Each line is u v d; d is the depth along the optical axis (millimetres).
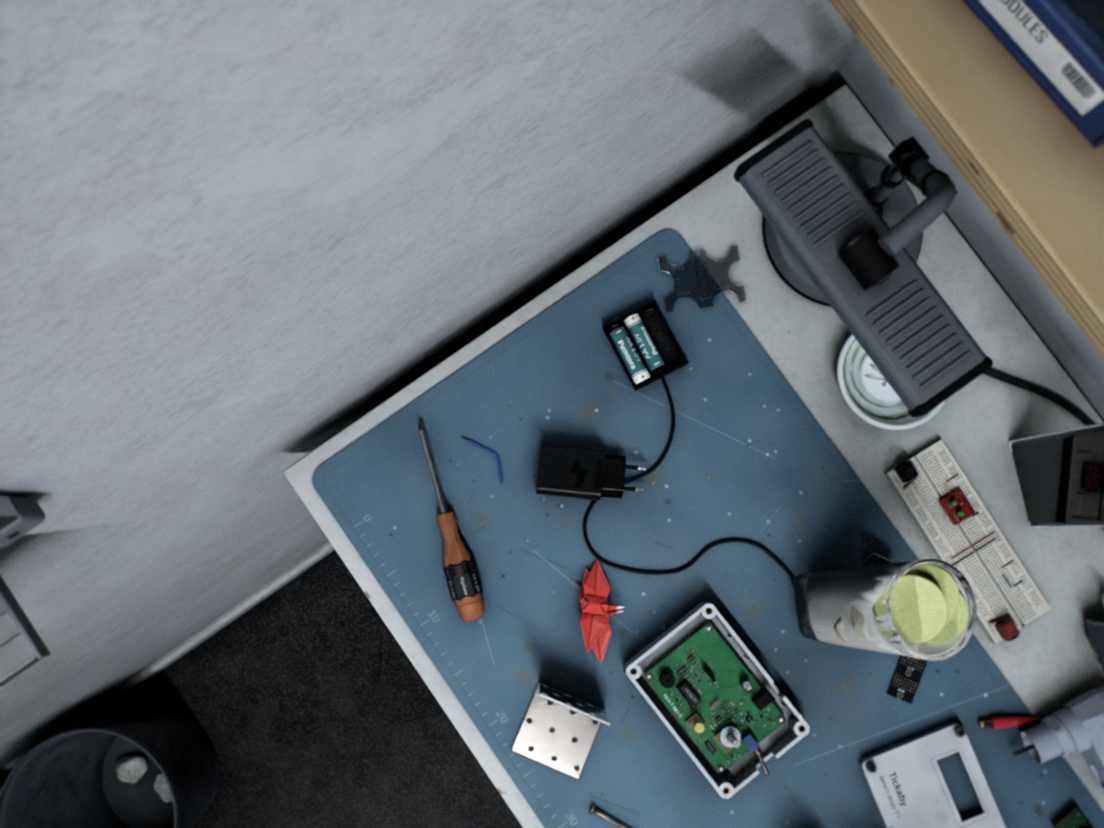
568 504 829
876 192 737
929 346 532
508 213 663
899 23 433
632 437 835
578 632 819
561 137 595
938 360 530
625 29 510
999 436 838
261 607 1691
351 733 1671
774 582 823
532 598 822
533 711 810
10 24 255
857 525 828
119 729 1447
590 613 803
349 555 827
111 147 328
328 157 430
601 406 838
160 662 1617
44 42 268
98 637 1106
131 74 302
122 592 971
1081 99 414
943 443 828
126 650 1319
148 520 788
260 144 385
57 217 344
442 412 837
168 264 426
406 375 905
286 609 1691
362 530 827
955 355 532
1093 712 781
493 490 831
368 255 568
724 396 839
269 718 1673
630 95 606
